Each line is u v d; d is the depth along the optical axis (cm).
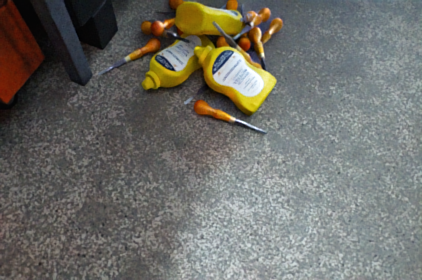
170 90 64.4
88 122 61.6
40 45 69.2
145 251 52.0
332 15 72.1
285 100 63.3
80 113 62.4
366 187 56.1
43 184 56.6
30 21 71.7
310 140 59.8
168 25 64.4
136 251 52.0
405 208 54.6
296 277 50.3
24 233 53.2
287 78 65.4
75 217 54.3
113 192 56.0
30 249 52.2
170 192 55.9
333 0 73.9
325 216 54.1
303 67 66.5
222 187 56.3
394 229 53.2
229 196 55.6
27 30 51.5
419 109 62.3
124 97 63.8
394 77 65.3
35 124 61.5
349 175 57.0
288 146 59.3
